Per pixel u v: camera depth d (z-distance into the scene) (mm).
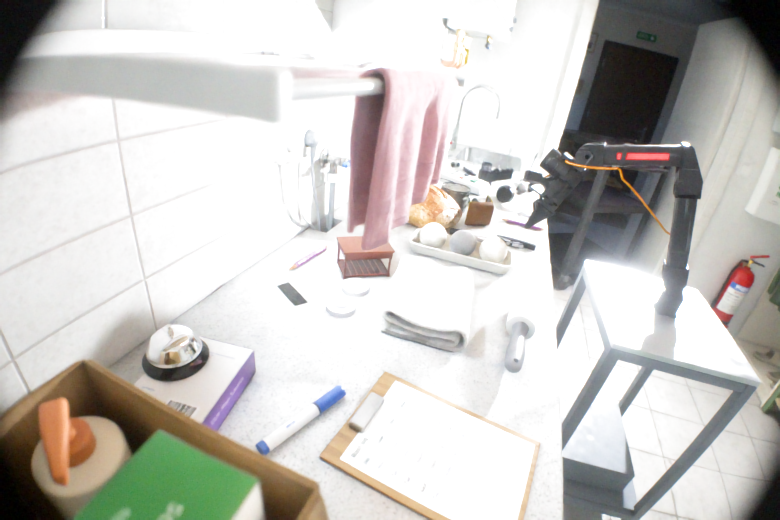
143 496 170
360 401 519
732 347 888
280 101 149
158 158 489
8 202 318
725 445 1615
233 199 667
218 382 457
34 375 387
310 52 756
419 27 1358
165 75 157
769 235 1991
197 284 638
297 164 792
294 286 739
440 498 408
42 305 383
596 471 1132
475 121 2306
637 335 882
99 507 160
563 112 2112
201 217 603
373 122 321
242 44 552
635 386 1359
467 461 454
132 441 304
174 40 437
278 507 249
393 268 855
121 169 440
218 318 626
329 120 922
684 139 2444
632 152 886
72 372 263
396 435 474
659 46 4855
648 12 4672
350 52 918
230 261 709
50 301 392
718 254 2154
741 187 1949
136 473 179
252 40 569
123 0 364
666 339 883
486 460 458
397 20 1140
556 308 2521
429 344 637
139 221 489
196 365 464
